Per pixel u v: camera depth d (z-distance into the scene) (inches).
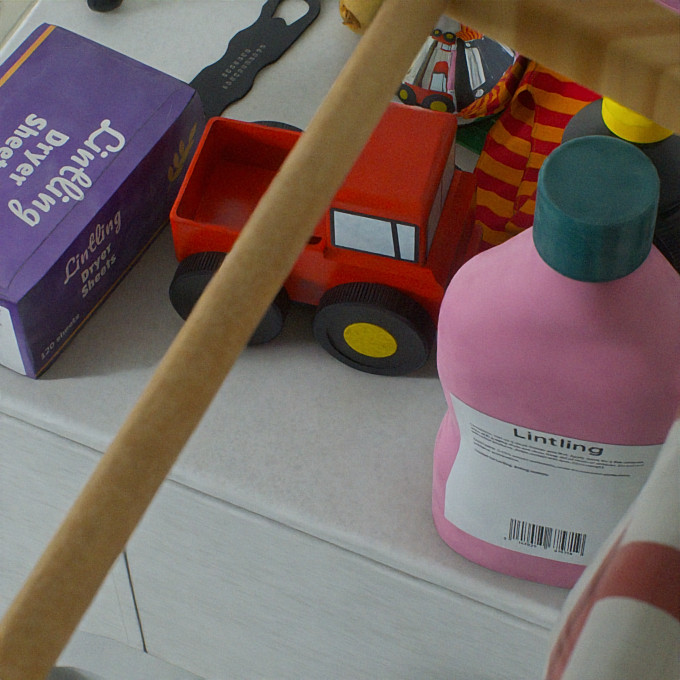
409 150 39.97
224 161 43.98
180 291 42.13
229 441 41.89
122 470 16.23
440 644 42.46
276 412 42.28
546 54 19.70
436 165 39.79
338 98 18.50
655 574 16.63
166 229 45.15
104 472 16.24
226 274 17.36
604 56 19.37
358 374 42.79
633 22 19.34
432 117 40.46
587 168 31.78
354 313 41.12
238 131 43.05
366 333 41.55
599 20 19.27
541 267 32.87
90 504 16.06
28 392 42.70
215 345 16.97
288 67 47.90
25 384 42.82
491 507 37.87
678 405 34.14
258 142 43.16
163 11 49.05
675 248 36.84
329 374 42.80
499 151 45.31
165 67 47.98
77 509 16.09
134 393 42.63
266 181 43.63
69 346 43.36
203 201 43.35
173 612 47.34
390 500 40.99
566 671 16.46
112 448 16.44
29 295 40.75
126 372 42.94
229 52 48.07
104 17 48.97
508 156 45.24
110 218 42.45
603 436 34.89
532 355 33.82
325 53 48.13
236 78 47.58
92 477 16.31
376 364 42.41
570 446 35.40
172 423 16.55
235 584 44.62
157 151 43.12
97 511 16.02
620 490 36.56
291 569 42.80
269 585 43.89
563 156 31.94
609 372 33.62
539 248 32.48
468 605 40.59
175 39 48.50
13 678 15.24
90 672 40.97
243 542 42.80
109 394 42.63
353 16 47.33
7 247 41.36
